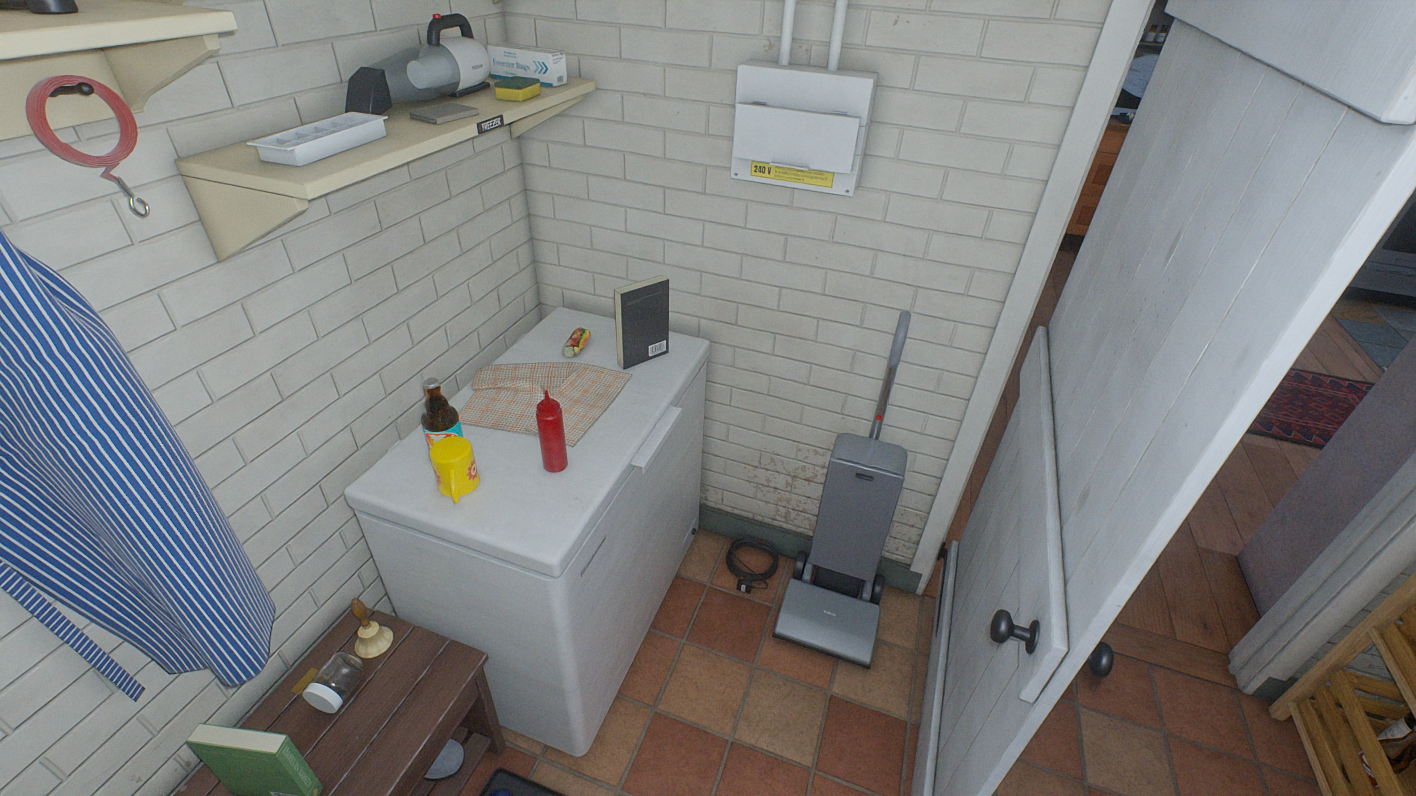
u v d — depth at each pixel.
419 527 1.333
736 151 1.498
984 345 1.673
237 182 0.975
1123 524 0.792
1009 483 1.520
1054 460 1.165
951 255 1.576
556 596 1.309
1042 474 1.150
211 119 1.035
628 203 1.801
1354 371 3.555
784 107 1.431
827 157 1.436
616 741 1.796
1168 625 2.175
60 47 0.652
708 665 1.991
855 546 1.955
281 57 1.118
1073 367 1.227
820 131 1.411
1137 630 2.154
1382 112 0.469
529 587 1.314
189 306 1.071
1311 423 3.134
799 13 1.404
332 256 1.312
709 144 1.631
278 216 0.986
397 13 1.323
